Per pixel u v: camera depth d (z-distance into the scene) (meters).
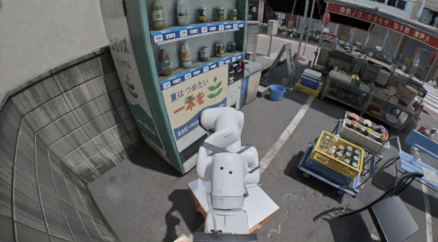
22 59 0.780
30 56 0.831
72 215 0.739
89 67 1.133
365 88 2.462
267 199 0.930
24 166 0.543
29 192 0.466
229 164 0.349
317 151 1.432
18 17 0.595
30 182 0.523
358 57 3.365
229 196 0.336
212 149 0.471
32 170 0.607
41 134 0.969
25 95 0.759
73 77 1.053
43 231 0.388
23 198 0.398
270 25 4.073
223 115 0.595
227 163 0.350
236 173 0.347
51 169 0.886
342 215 1.271
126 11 0.700
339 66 4.250
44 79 0.851
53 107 0.999
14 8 0.536
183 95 1.169
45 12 0.755
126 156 1.907
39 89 0.844
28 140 0.739
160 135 1.385
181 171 1.621
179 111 1.214
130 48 0.891
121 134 1.723
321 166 1.498
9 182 0.362
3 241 0.186
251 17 13.465
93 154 1.513
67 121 1.153
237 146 0.763
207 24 1.000
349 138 1.621
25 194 0.427
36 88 0.819
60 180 0.929
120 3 0.693
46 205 0.541
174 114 1.186
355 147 1.461
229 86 1.587
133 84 1.172
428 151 1.170
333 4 3.369
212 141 0.515
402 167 1.234
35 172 0.638
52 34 0.909
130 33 0.796
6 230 0.219
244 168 0.402
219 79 1.411
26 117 0.816
